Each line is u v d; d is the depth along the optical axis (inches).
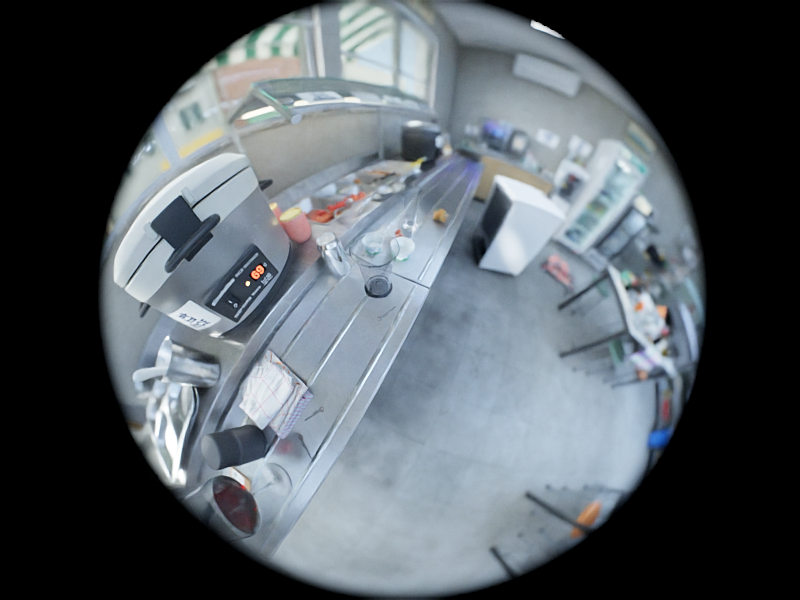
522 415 33.41
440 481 25.35
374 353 13.32
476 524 15.61
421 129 29.87
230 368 9.45
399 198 28.16
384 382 40.31
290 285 14.45
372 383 11.99
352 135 28.28
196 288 5.78
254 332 11.58
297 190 24.64
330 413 10.43
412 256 19.44
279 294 13.86
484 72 33.71
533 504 15.47
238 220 7.40
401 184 27.53
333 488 22.96
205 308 6.93
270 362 11.67
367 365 12.75
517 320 50.29
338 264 15.70
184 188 2.74
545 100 30.69
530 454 26.20
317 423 9.86
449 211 25.89
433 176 36.57
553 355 42.52
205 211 4.71
